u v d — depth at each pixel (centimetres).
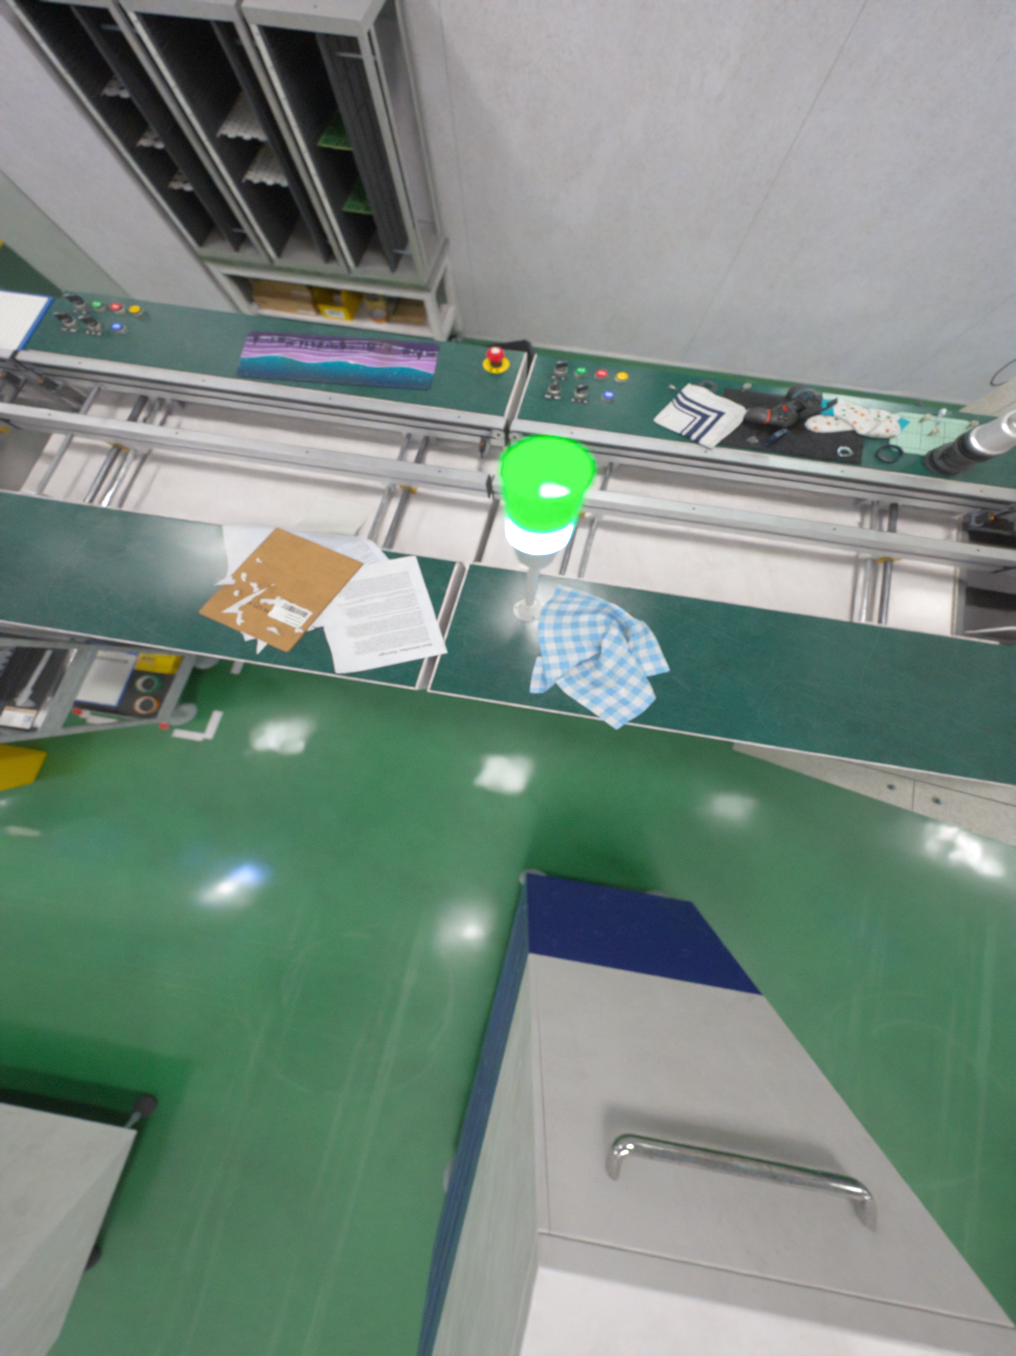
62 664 103.8
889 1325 41.7
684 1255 44.5
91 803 143.9
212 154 109.9
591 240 136.8
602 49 95.6
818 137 104.3
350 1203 121.4
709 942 104.3
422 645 64.3
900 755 61.1
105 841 141.4
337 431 85.0
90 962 134.0
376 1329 115.7
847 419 71.3
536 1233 44.7
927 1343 40.9
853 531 68.4
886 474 70.6
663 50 94.3
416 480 74.2
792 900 138.0
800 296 144.0
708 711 62.3
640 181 119.0
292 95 96.5
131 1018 130.8
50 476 75.7
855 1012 131.5
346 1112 125.9
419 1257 118.9
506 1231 54.3
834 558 79.5
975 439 63.2
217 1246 119.4
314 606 65.1
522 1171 54.6
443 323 163.8
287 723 149.5
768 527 69.7
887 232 121.7
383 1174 122.8
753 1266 44.5
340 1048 129.3
